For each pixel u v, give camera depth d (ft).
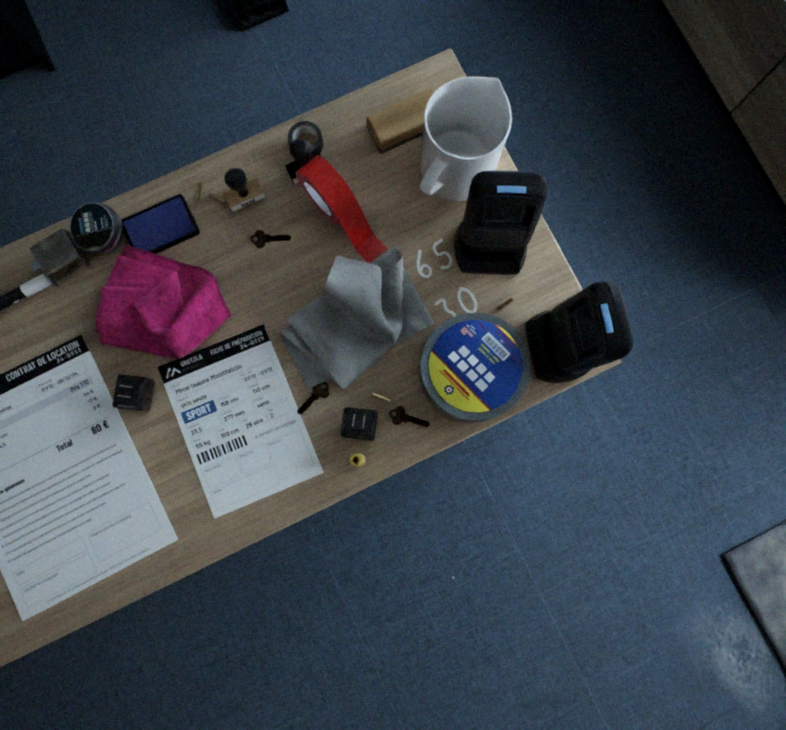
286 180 2.768
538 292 2.697
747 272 6.108
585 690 5.547
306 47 6.444
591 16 6.503
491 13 6.505
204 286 2.607
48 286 2.696
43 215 6.175
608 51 6.446
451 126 2.723
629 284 6.088
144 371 2.643
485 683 5.554
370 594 5.662
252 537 2.545
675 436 5.875
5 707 5.515
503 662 5.580
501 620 5.632
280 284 2.700
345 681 5.554
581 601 5.657
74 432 2.601
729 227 6.174
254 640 5.602
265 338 2.661
